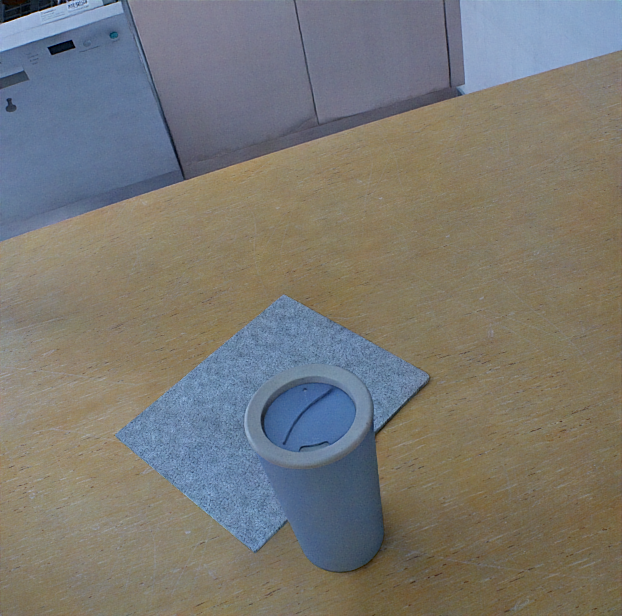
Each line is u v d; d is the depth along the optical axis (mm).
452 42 2254
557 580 623
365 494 593
